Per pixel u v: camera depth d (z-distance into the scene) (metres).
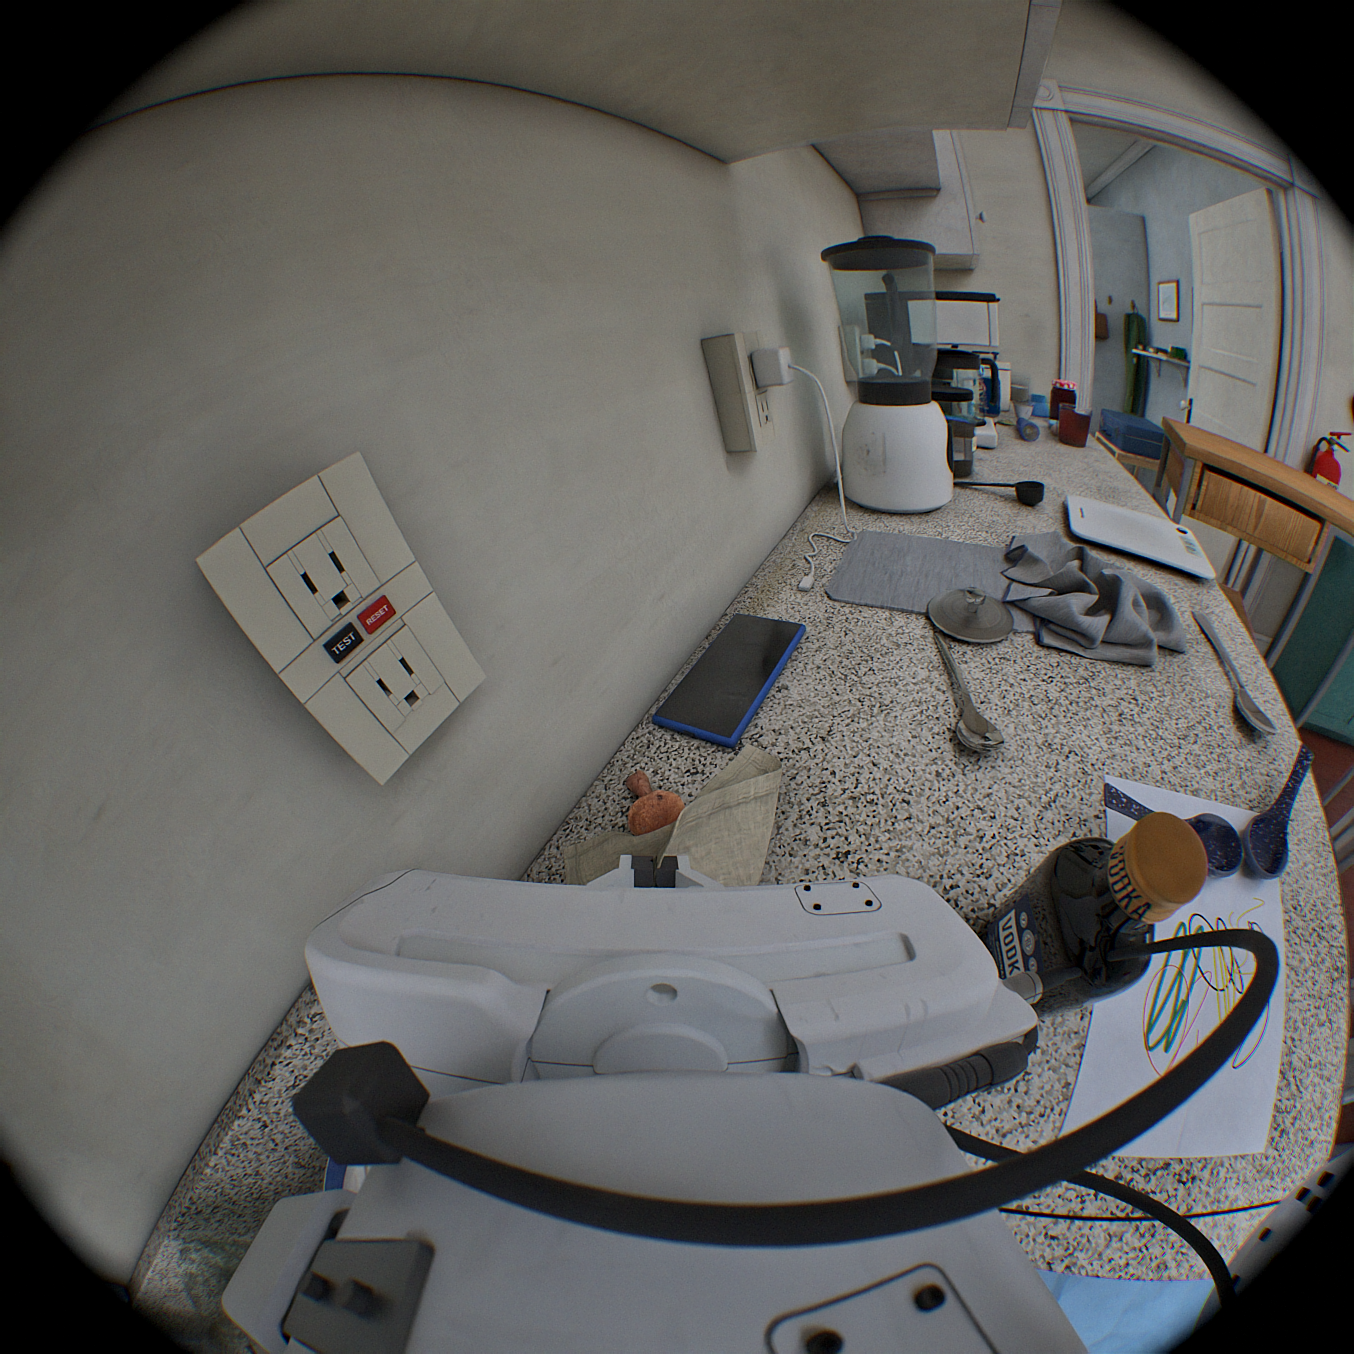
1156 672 0.254
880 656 0.356
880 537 0.495
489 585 0.224
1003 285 0.849
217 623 0.113
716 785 0.301
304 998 0.146
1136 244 0.919
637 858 0.186
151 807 0.093
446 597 0.203
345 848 0.175
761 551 0.510
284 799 0.147
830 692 0.340
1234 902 0.118
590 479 0.265
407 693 0.163
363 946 0.085
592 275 0.209
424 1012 0.070
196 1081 0.085
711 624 0.442
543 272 0.182
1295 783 0.114
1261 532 0.428
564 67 0.082
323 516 0.118
